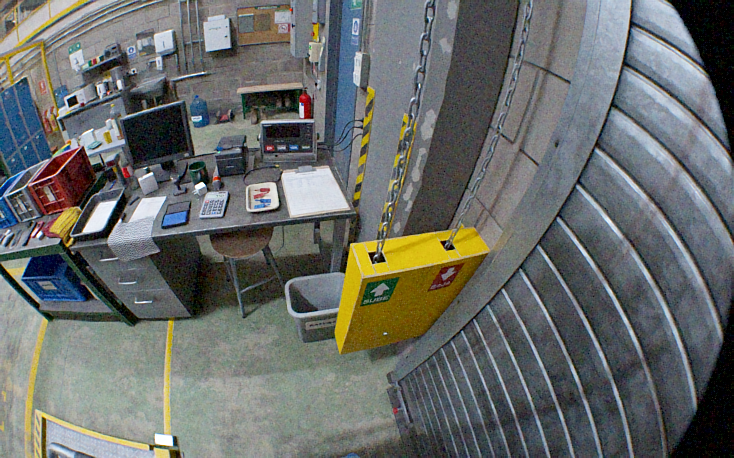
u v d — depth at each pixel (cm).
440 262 57.3
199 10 243.1
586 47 18.5
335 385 118.2
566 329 30.0
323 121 252.7
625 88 13.3
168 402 100.8
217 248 114.0
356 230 114.0
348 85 189.5
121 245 83.0
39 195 76.5
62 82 224.9
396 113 62.6
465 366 61.8
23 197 72.1
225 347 129.5
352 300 64.3
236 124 343.1
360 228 107.9
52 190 78.4
